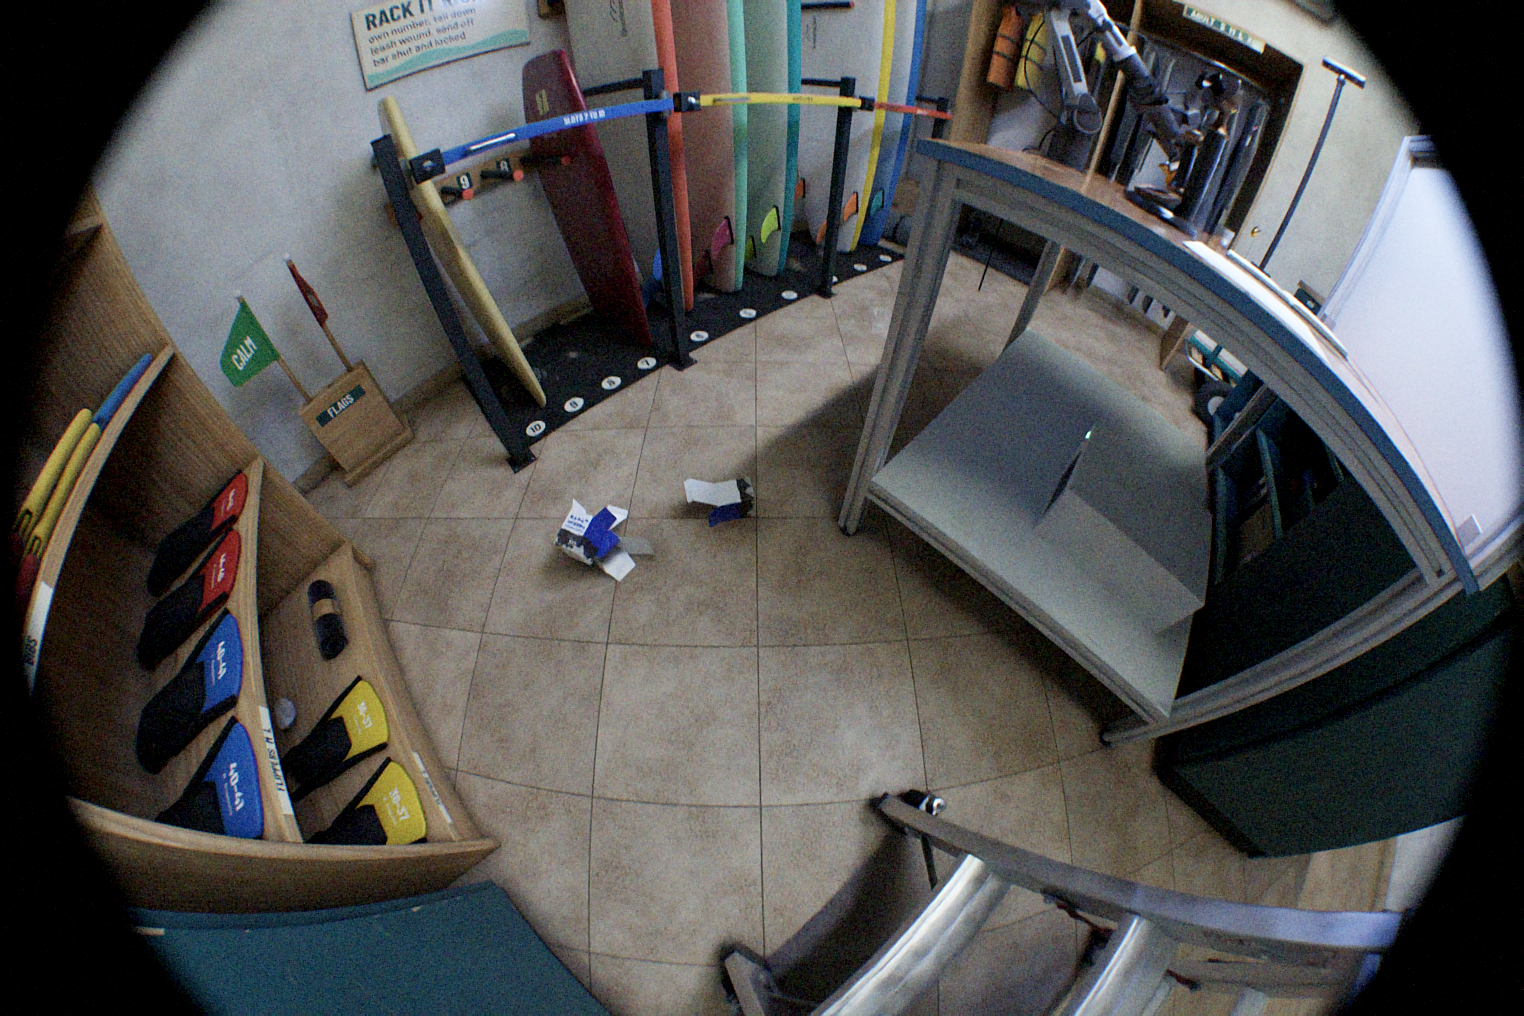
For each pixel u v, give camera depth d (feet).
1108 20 0.983
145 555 0.933
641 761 2.402
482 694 2.543
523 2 1.955
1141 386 5.186
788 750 2.488
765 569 3.241
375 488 3.586
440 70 2.031
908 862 2.047
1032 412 3.299
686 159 4.076
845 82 3.303
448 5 1.494
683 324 4.272
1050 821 2.108
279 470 3.089
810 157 5.551
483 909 1.287
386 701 2.006
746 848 2.117
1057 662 2.794
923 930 1.186
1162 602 1.978
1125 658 2.036
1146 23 2.330
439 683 2.541
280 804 0.705
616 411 4.223
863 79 3.931
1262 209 3.217
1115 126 4.118
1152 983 0.448
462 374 4.658
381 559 3.100
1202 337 4.572
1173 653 2.024
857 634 2.956
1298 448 2.657
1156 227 0.963
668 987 1.534
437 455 3.863
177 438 1.062
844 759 2.455
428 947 0.806
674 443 3.968
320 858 0.712
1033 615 2.364
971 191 1.254
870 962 1.131
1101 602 2.265
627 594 3.079
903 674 2.785
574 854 2.001
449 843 1.529
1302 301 2.312
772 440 4.017
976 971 1.541
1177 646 2.049
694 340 4.944
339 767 1.620
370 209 2.536
